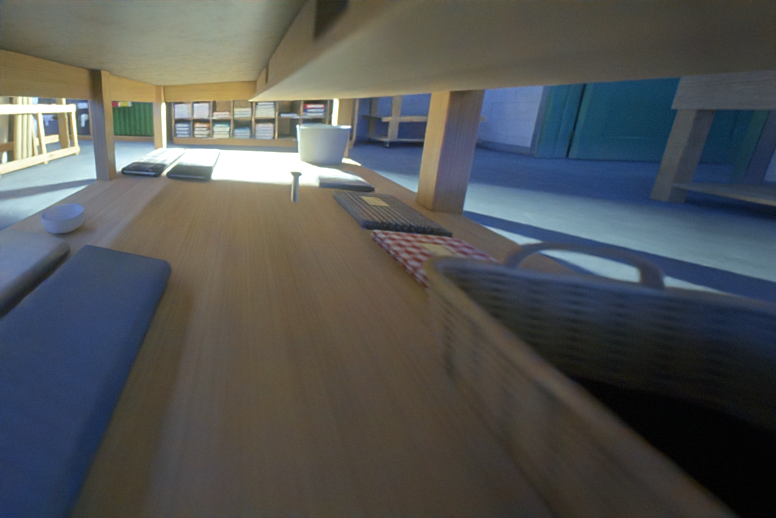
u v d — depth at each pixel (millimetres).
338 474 210
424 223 591
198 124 3101
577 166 1723
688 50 146
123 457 223
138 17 432
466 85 439
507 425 213
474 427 238
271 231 615
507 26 90
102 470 215
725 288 610
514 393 205
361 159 2091
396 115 2463
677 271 672
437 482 204
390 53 134
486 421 233
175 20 451
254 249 539
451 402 258
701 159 1724
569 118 1914
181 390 274
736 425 232
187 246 557
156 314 376
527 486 201
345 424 242
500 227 926
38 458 198
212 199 835
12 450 203
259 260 501
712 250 759
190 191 919
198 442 232
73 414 226
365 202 724
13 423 220
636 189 1271
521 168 1706
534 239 841
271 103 2754
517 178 1493
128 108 3646
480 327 230
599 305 270
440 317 281
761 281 630
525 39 110
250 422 245
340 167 1212
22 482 185
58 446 204
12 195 1403
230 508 193
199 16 434
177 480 208
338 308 379
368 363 298
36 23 450
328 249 533
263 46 667
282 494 199
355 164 1264
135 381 284
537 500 193
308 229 620
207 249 544
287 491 201
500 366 212
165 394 271
